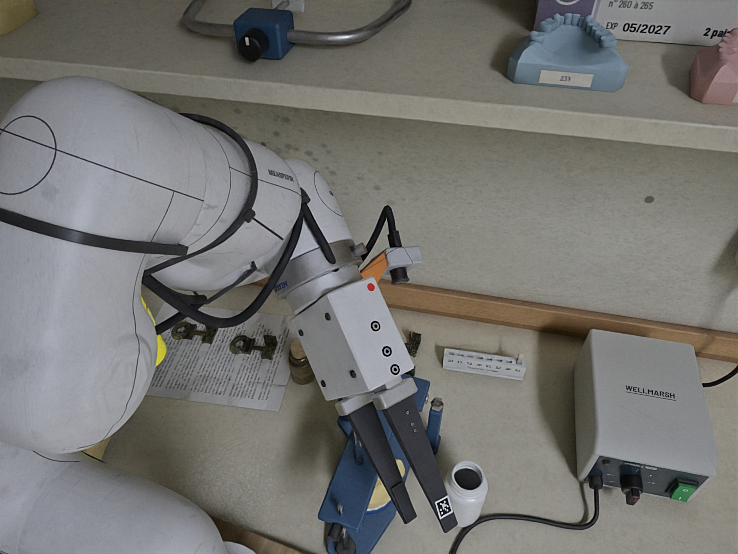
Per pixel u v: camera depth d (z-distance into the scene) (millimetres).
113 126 216
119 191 216
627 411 627
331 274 426
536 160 641
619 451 605
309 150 703
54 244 207
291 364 742
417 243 776
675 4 397
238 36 396
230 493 662
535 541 619
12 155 208
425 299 834
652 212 656
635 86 370
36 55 417
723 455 688
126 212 220
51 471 377
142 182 223
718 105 351
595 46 366
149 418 734
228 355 805
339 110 384
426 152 667
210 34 415
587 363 694
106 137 213
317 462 688
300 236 420
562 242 718
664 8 401
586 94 363
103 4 491
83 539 347
